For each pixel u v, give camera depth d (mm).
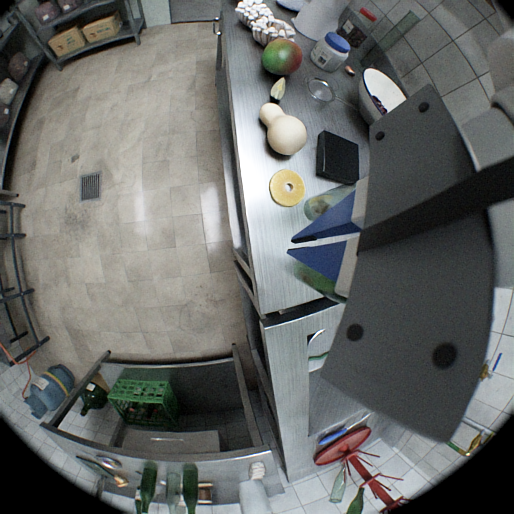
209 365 887
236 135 345
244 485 219
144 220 1057
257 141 353
